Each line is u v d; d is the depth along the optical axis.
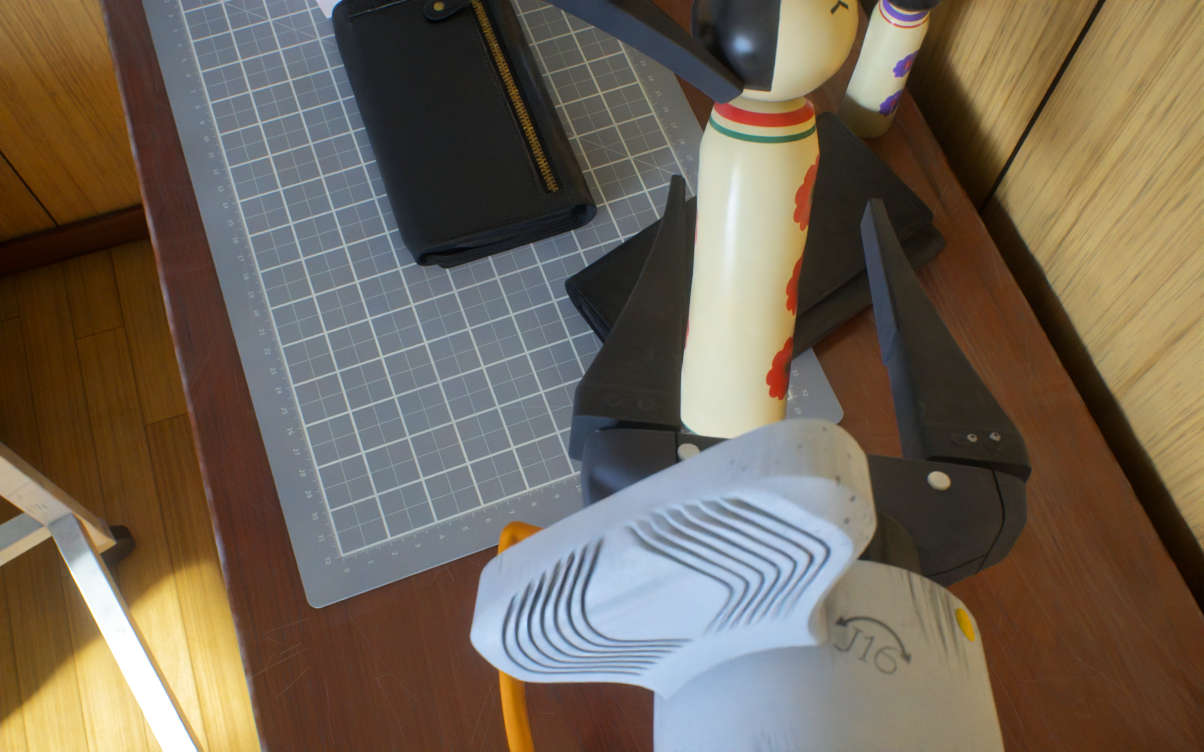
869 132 0.676
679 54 0.401
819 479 0.194
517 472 0.593
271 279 0.638
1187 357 0.550
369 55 0.669
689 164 0.672
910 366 0.327
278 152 0.673
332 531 0.579
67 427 1.649
